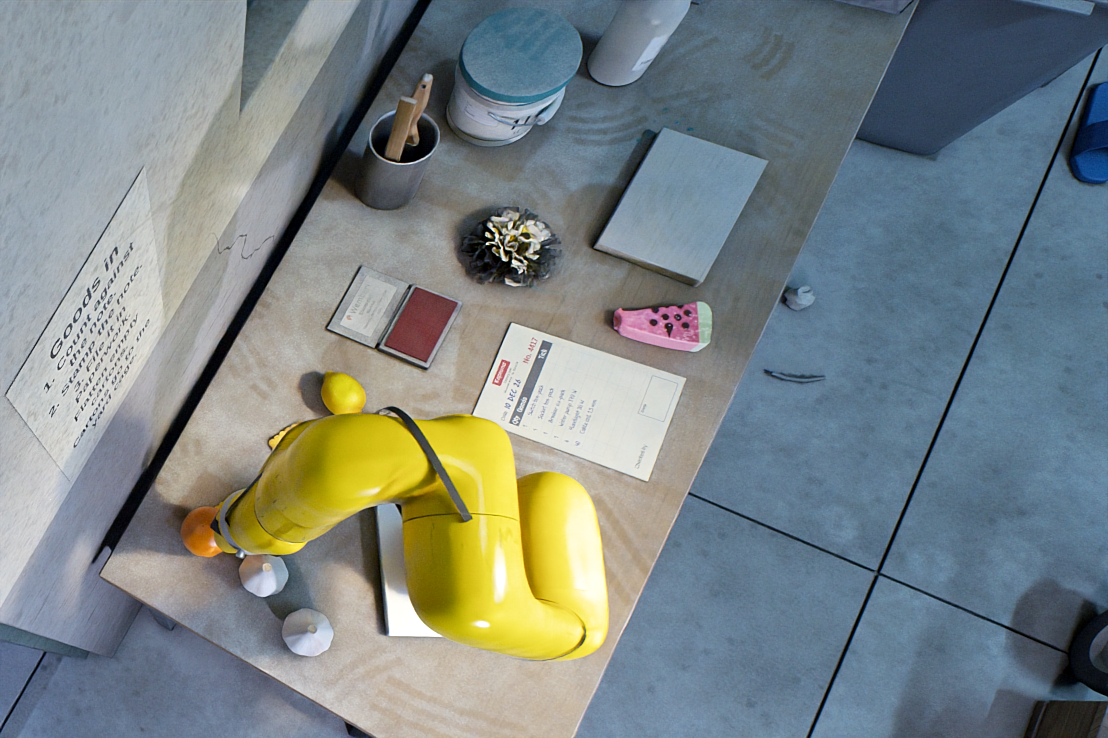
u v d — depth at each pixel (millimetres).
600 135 1097
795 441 1698
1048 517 1568
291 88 826
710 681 1609
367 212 1138
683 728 1596
